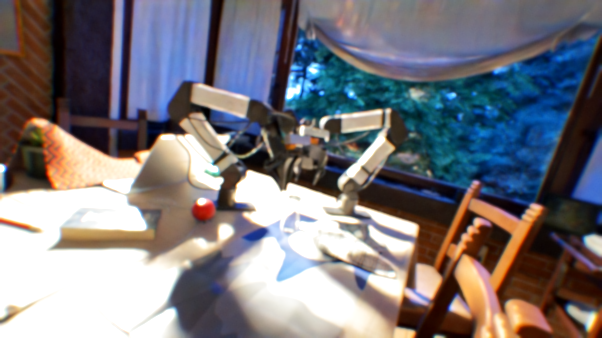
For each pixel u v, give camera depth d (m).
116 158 2.061
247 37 2.447
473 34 1.731
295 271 0.618
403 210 1.864
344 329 0.474
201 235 0.698
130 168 1.066
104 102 1.838
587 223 1.481
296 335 0.438
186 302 0.465
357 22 2.015
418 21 1.821
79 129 1.742
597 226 1.593
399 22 1.861
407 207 1.850
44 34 1.582
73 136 1.727
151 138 2.218
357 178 1.023
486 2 1.678
